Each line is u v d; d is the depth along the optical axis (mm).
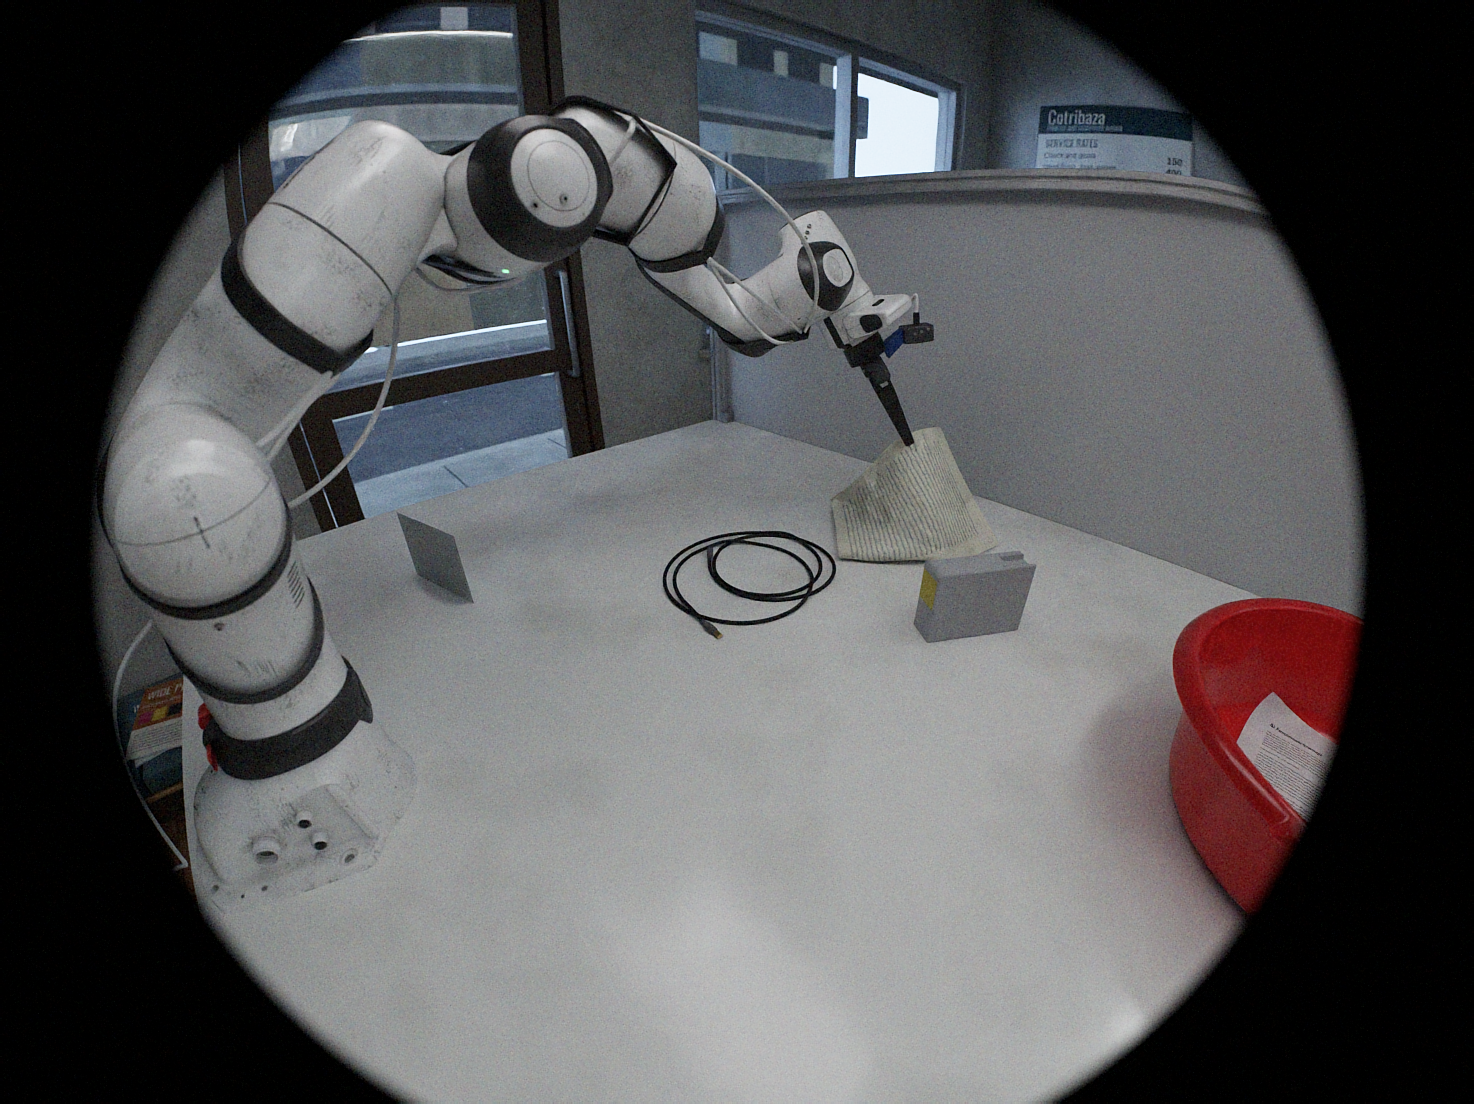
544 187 361
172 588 264
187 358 319
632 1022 343
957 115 2528
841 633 709
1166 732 541
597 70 1420
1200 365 712
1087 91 2247
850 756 541
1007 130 2616
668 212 501
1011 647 675
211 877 398
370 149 331
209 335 311
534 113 1380
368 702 471
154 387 314
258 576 313
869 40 1974
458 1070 308
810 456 1277
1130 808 467
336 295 338
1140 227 704
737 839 467
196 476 257
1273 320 616
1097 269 771
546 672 658
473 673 658
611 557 893
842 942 389
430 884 428
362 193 330
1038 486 967
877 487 904
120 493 234
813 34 1839
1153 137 2121
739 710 598
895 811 485
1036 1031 321
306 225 314
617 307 1757
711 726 580
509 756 549
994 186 810
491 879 434
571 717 594
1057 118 2408
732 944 390
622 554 901
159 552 248
